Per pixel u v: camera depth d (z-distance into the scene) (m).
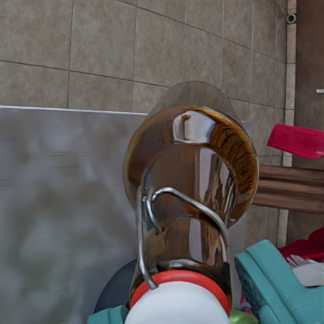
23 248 0.403
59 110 0.425
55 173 0.427
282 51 2.470
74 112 0.440
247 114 2.189
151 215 0.113
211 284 0.092
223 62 1.988
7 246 0.389
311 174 1.225
